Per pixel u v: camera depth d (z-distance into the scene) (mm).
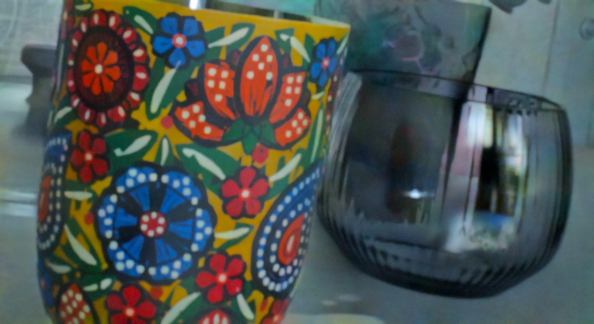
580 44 1153
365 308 325
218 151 227
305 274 352
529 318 342
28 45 487
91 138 232
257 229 234
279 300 245
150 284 228
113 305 231
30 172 386
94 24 233
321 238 405
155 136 226
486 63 1060
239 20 226
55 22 746
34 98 488
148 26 226
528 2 1088
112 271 230
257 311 240
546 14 1108
